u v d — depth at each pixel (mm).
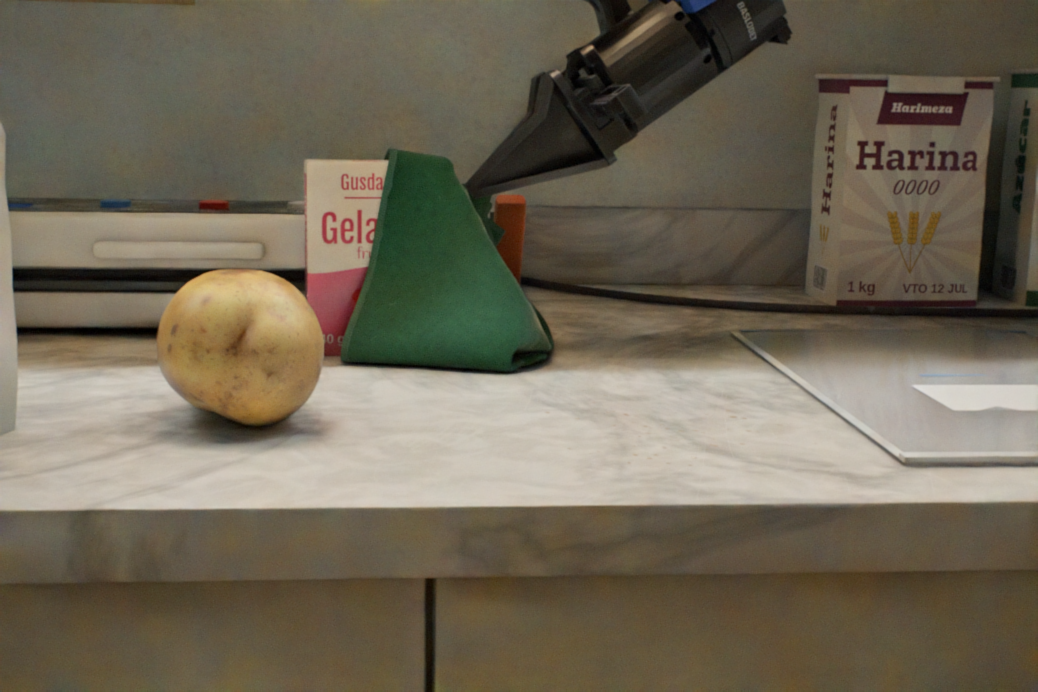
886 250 985
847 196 976
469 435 613
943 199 984
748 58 1070
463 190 766
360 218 766
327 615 538
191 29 1027
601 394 698
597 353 803
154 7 1022
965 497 535
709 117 1076
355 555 513
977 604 563
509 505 516
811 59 1075
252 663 539
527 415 651
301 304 604
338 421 633
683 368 766
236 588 532
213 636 535
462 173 1067
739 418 654
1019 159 1024
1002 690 571
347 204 763
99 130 1036
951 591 560
